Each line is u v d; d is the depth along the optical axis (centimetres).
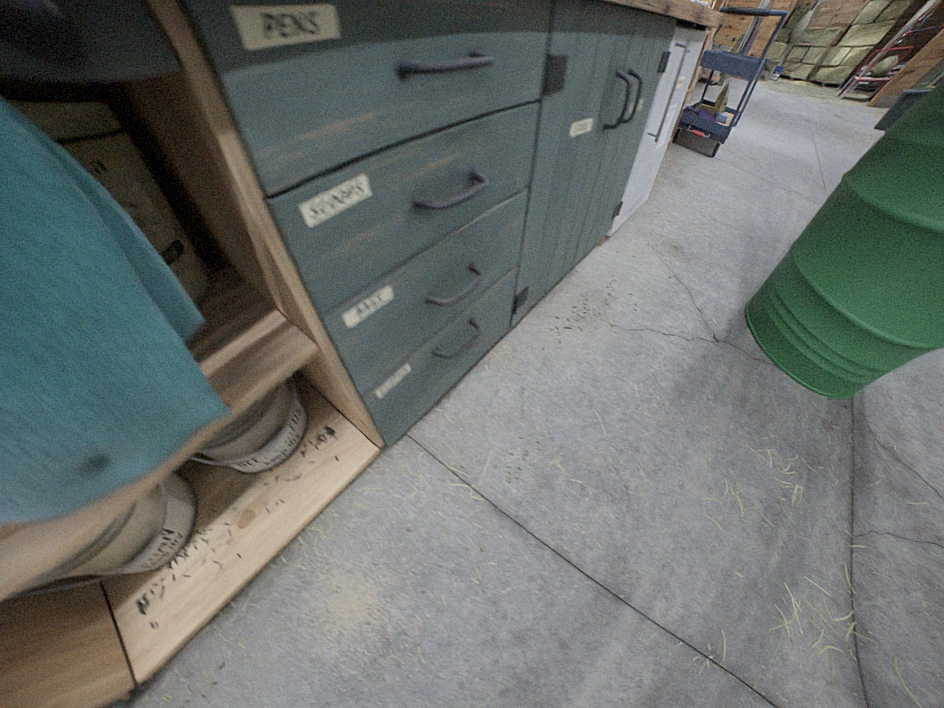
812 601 62.4
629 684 55.5
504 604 65.8
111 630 48.6
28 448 15.2
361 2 22.9
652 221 162.7
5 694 37.6
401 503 78.3
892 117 424.6
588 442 89.1
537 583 68.4
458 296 56.8
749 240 159.9
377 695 54.2
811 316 90.8
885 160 66.5
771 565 68.2
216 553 59.8
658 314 120.2
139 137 44.8
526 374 102.1
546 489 81.3
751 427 92.1
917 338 72.2
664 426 92.3
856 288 75.9
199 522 63.2
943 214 59.0
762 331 111.3
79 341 15.4
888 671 55.4
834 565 66.8
